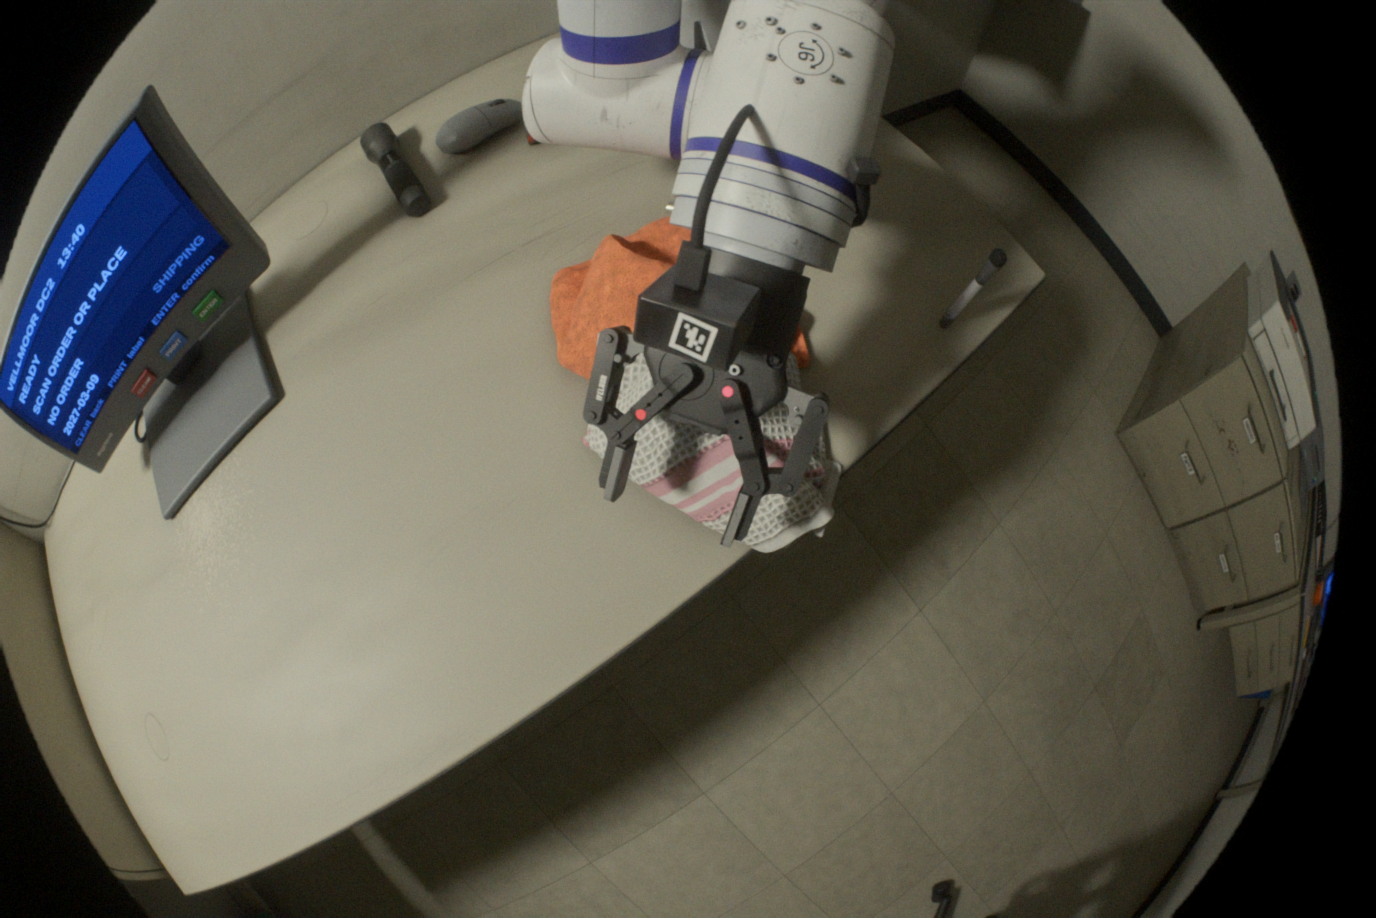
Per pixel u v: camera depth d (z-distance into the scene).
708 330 0.219
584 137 0.378
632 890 0.980
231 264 0.386
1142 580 1.144
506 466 0.457
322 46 0.403
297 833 0.359
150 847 0.303
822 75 0.219
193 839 0.329
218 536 0.437
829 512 0.406
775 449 0.421
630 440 0.356
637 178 0.535
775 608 1.154
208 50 0.259
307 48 0.388
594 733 1.085
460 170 0.544
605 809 1.038
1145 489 1.215
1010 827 0.981
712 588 1.165
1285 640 0.484
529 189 0.533
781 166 0.239
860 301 0.498
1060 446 1.249
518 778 1.053
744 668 1.122
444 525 0.444
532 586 0.432
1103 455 1.243
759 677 1.116
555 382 0.475
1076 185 1.355
